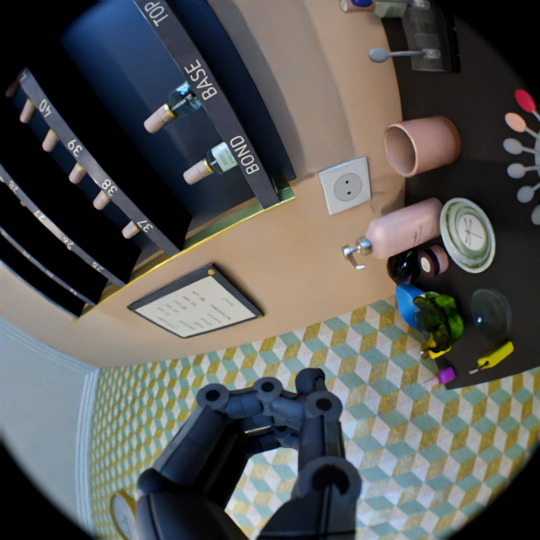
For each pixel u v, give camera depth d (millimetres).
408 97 152
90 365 978
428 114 140
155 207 197
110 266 230
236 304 465
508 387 222
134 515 282
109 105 128
